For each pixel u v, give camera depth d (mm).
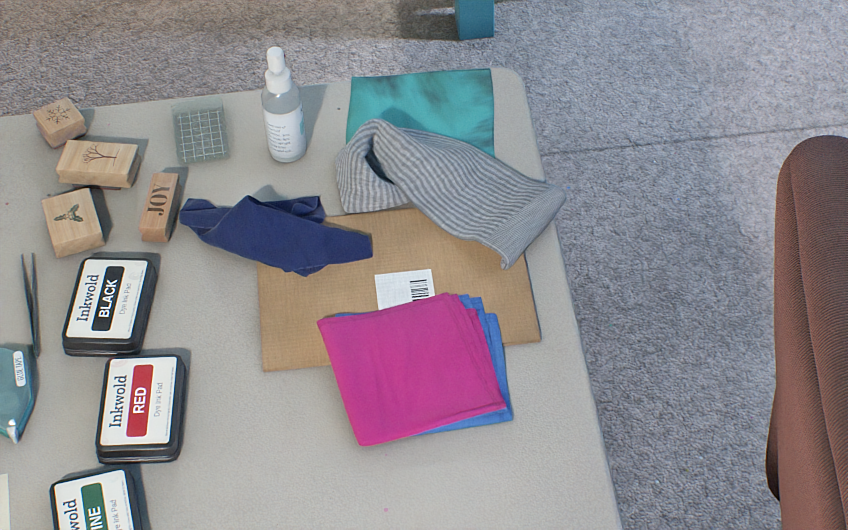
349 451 1350
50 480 1341
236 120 1613
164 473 1342
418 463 1340
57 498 1305
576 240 2488
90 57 2802
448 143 1565
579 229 2503
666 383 2306
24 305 1466
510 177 1542
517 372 1398
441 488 1324
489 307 1441
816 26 2792
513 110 1609
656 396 2292
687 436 2246
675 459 2222
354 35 2815
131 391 1373
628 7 2839
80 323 1423
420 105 1617
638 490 2191
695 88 2700
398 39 2804
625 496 2186
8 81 2769
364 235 1492
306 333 1428
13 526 1313
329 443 1356
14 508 1324
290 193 1545
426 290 1456
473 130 1592
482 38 2798
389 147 1535
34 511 1322
